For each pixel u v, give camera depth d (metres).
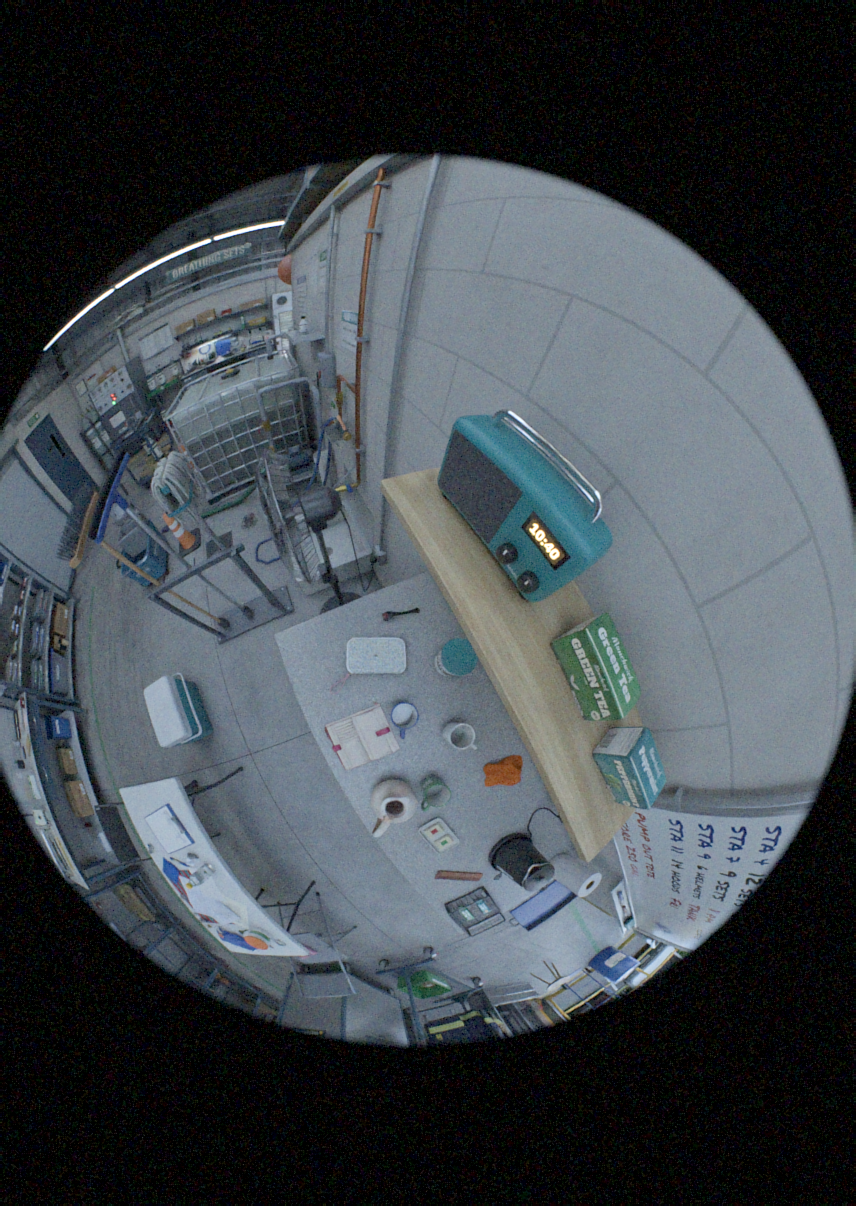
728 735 0.133
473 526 0.361
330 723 0.715
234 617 1.610
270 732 1.393
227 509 1.984
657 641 0.264
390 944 0.705
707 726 0.176
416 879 0.522
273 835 1.080
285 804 1.208
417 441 0.658
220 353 2.064
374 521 1.406
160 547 1.535
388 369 0.586
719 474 0.111
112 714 1.025
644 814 0.276
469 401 0.413
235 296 1.256
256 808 1.144
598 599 0.357
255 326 2.051
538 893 0.633
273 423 1.650
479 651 0.330
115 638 1.289
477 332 0.285
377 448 0.937
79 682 0.947
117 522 1.396
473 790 0.688
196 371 1.885
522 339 0.233
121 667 1.223
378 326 0.491
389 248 0.212
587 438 0.256
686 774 0.201
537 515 0.251
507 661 0.320
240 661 1.531
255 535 1.921
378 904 0.938
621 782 0.226
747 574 0.111
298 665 0.770
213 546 1.818
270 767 1.296
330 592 1.834
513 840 0.588
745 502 0.091
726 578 0.142
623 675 0.253
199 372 2.141
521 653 0.327
